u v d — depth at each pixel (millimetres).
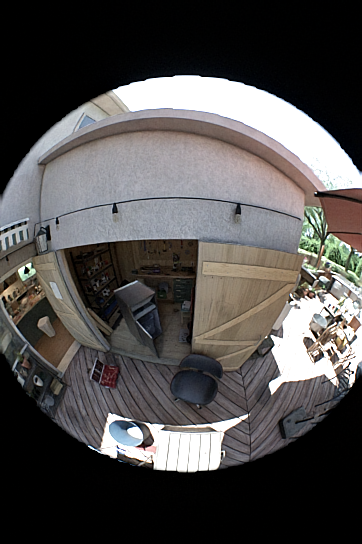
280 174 457
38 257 730
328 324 1239
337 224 274
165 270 3047
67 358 1163
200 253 711
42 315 1450
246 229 674
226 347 1115
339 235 507
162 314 2787
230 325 936
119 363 1502
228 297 819
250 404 844
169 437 317
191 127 327
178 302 3111
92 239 745
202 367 1109
